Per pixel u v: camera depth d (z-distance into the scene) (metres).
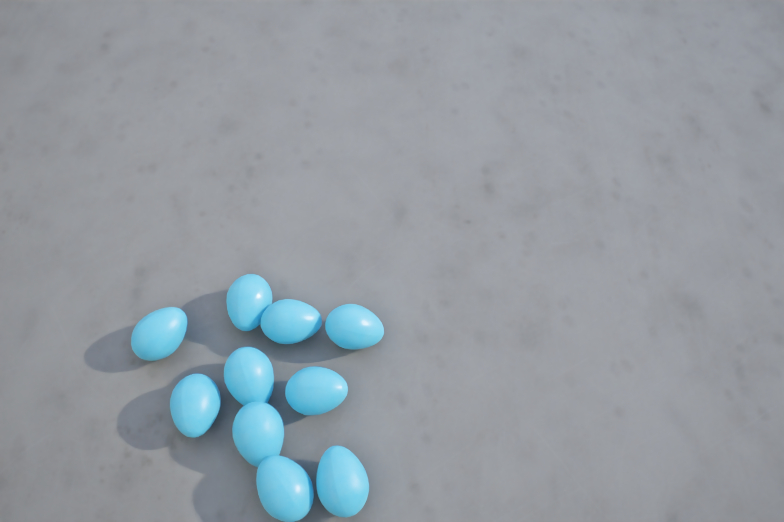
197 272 0.789
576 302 0.772
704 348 0.741
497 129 0.923
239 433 0.627
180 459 0.667
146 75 0.977
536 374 0.722
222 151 0.895
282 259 0.800
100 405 0.697
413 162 0.888
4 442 0.673
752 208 0.853
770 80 0.990
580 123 0.931
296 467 0.620
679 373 0.724
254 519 0.636
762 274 0.797
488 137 0.914
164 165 0.880
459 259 0.803
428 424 0.690
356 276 0.788
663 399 0.708
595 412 0.699
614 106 0.951
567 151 0.902
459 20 1.053
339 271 0.792
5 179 0.866
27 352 0.729
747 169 0.890
